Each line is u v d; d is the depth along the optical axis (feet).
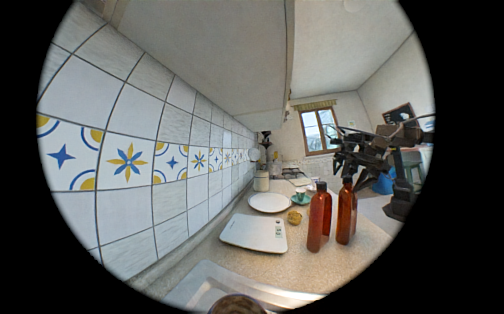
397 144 0.305
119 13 0.220
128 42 0.377
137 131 0.459
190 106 0.946
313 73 4.590
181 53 0.601
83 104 0.194
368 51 2.221
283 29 0.440
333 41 2.557
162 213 0.444
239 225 0.827
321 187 0.592
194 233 0.598
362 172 0.434
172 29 0.419
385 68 2.266
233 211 1.201
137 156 0.429
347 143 0.931
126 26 0.302
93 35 0.180
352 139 0.564
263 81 0.944
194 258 0.380
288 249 0.443
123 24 0.283
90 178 0.175
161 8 0.290
